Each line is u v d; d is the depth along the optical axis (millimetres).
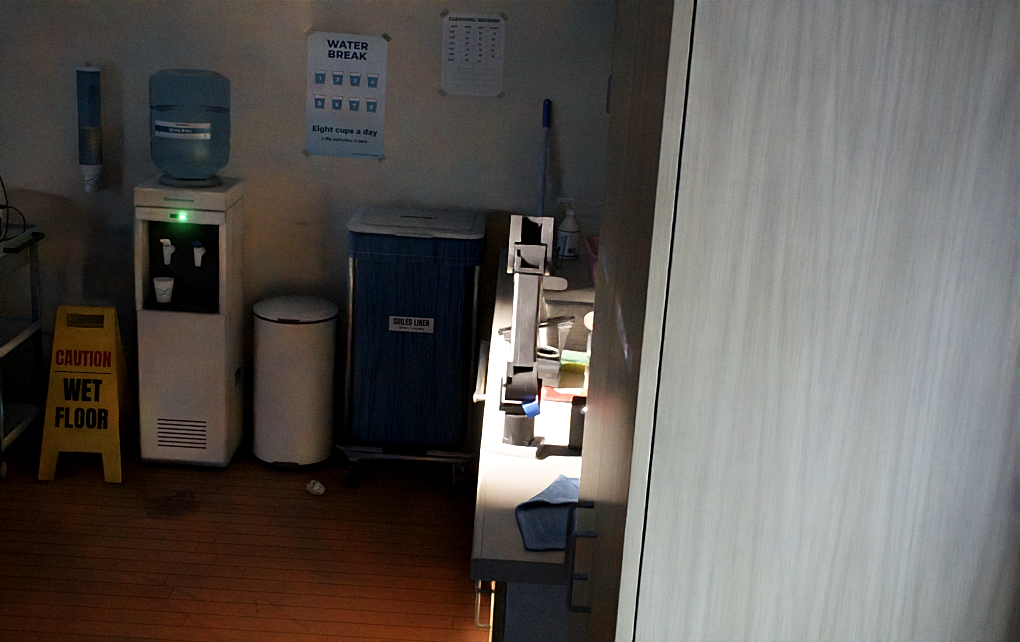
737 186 1186
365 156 4707
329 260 4818
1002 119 1166
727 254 1204
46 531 4118
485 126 4672
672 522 1280
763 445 1256
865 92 1161
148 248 4508
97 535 4112
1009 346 1225
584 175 4717
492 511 2239
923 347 1226
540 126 4670
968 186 1183
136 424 4765
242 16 4577
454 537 4256
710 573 1295
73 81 4649
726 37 1150
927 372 1233
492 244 4793
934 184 1183
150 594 3765
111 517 4245
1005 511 1272
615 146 1709
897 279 1208
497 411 2733
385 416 4540
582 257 4209
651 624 1311
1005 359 1229
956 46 1149
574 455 2516
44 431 4486
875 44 1149
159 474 4607
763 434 1253
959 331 1222
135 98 4663
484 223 4513
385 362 4488
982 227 1194
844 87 1160
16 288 4866
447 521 4372
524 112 4657
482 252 4384
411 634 3634
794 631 1311
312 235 4793
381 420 4545
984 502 1269
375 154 4705
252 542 4131
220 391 4561
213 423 4595
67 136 4704
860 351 1228
